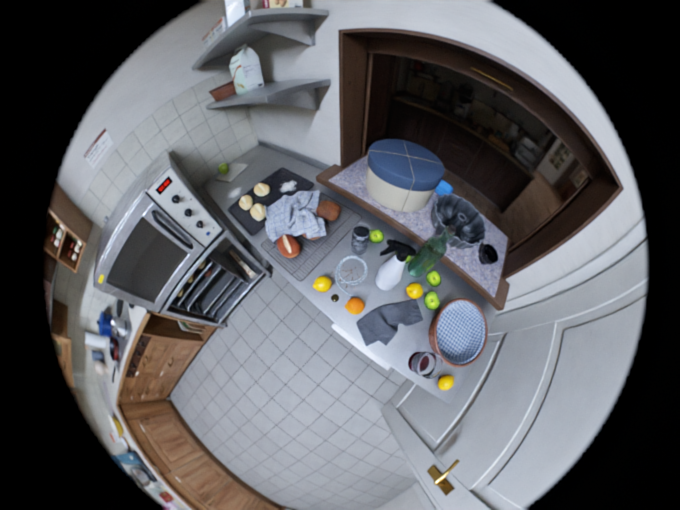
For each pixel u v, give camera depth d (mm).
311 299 647
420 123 1923
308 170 943
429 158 606
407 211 705
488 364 567
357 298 601
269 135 973
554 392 146
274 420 1064
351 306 581
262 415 1074
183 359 1002
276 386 1204
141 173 433
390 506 493
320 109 588
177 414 844
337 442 999
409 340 586
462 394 574
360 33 203
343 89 441
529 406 204
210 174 973
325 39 246
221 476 494
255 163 1009
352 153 799
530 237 495
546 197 2566
